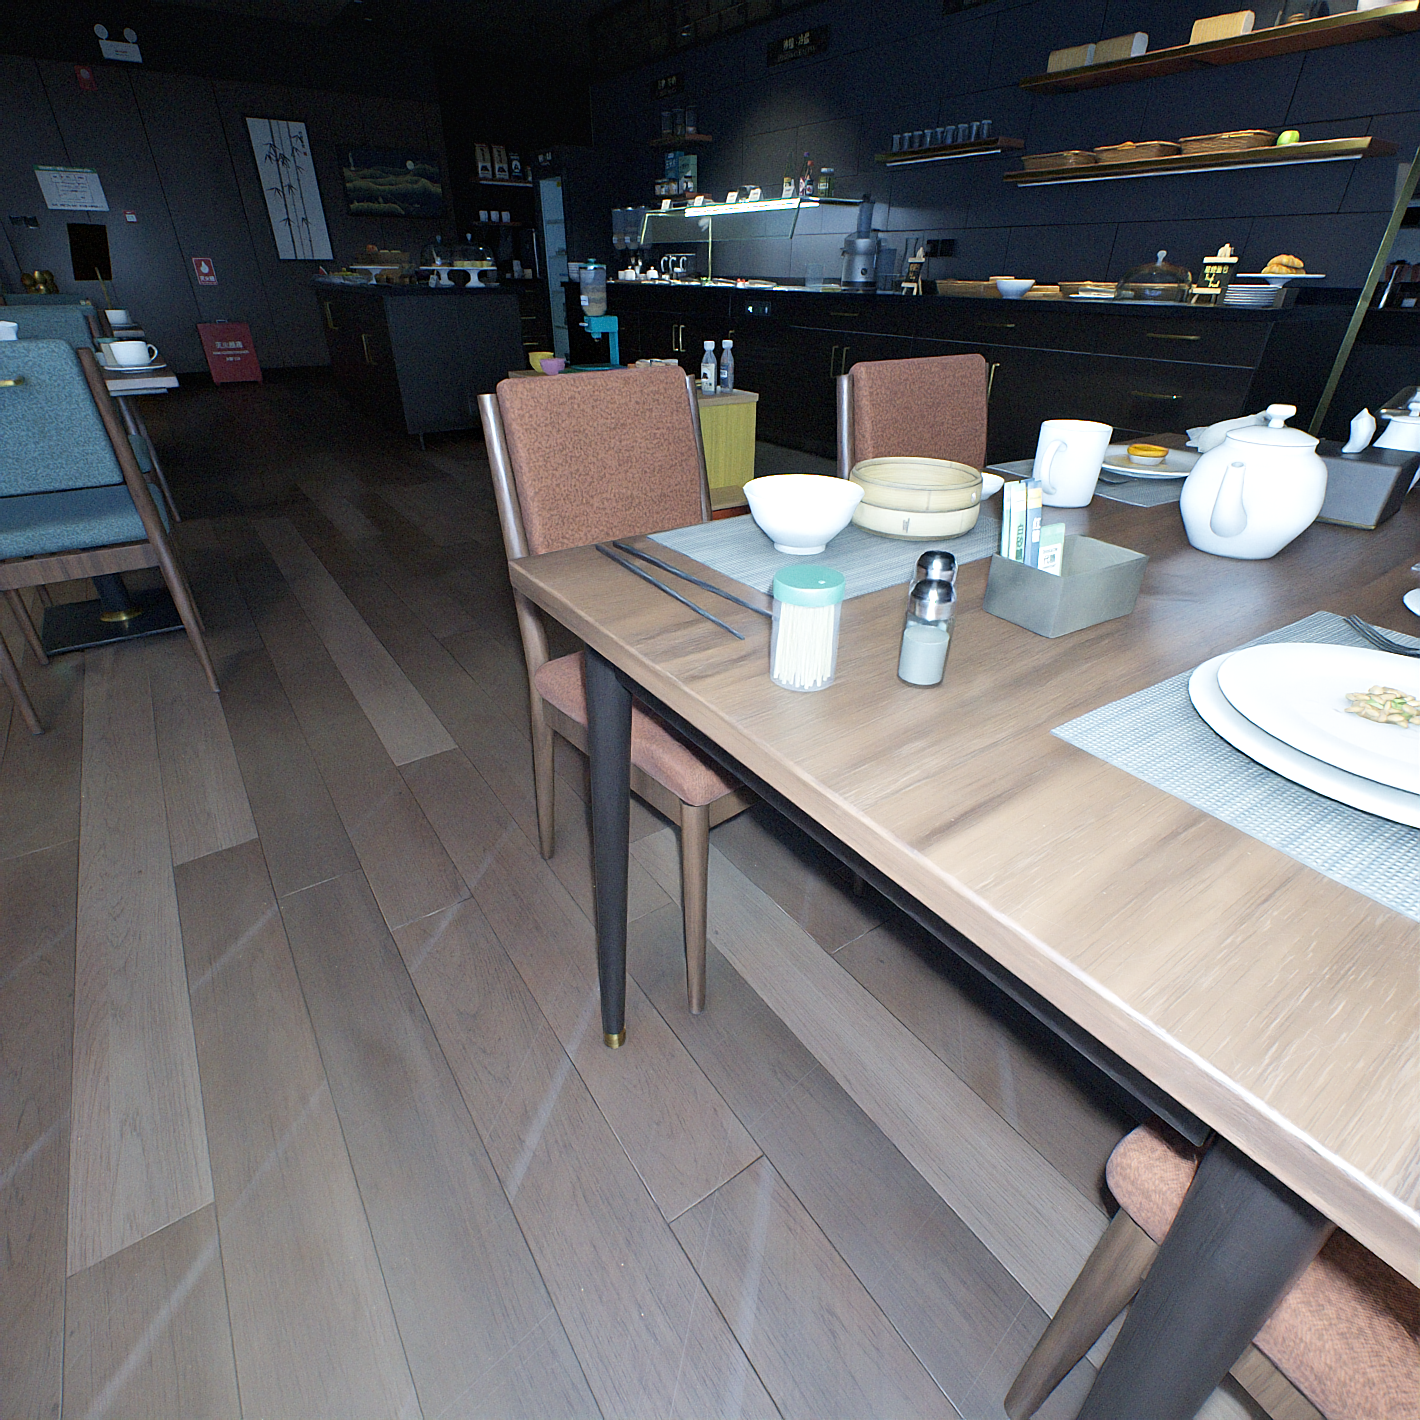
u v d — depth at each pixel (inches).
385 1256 35.23
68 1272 34.58
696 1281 34.44
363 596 105.45
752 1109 41.50
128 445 69.26
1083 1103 41.94
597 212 260.41
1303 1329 17.96
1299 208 120.44
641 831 61.90
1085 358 126.72
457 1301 33.72
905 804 16.72
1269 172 122.17
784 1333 32.78
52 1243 35.59
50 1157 39.01
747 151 213.38
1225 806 16.61
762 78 201.55
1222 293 115.28
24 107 237.51
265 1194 37.54
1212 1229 14.25
